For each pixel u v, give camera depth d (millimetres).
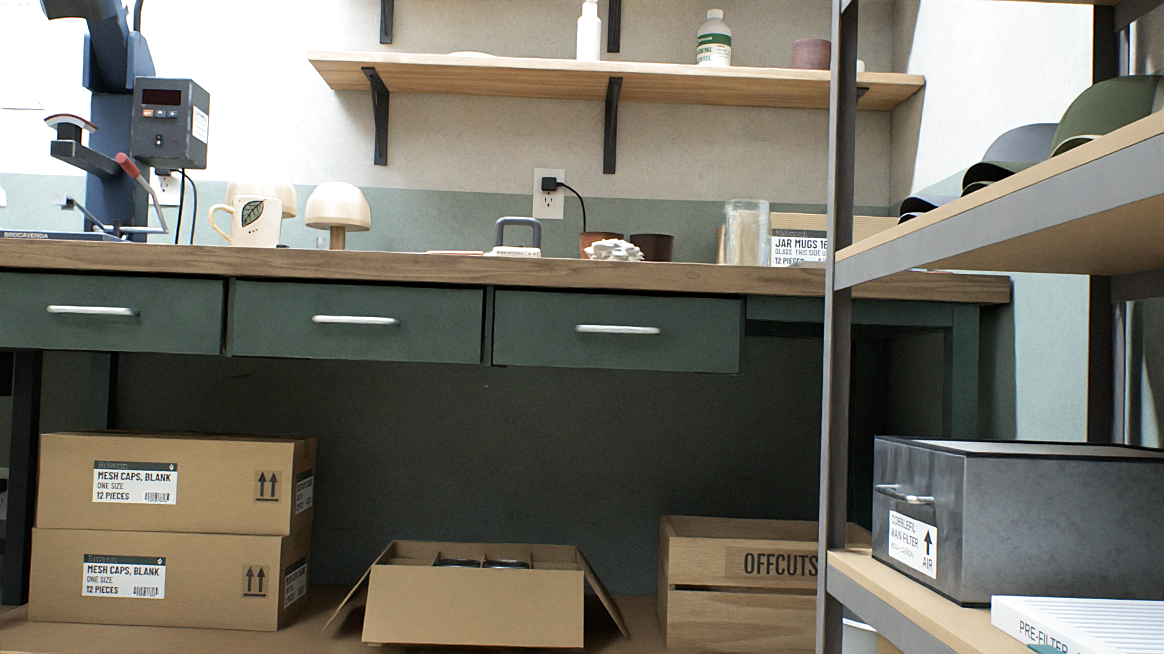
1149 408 1376
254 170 2136
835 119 1411
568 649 1914
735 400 2486
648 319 1816
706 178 2506
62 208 1972
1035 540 1065
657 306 1817
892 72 2521
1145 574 1067
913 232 1092
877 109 2494
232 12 2502
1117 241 1110
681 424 2482
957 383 1829
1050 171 789
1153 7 1355
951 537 1091
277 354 1802
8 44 2487
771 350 2493
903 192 2408
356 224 2311
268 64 2499
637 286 1791
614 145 2497
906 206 1334
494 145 2500
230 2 2503
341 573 2454
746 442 2483
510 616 1861
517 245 2492
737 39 2521
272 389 2468
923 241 1060
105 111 2162
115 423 2458
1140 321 1405
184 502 1998
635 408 2481
